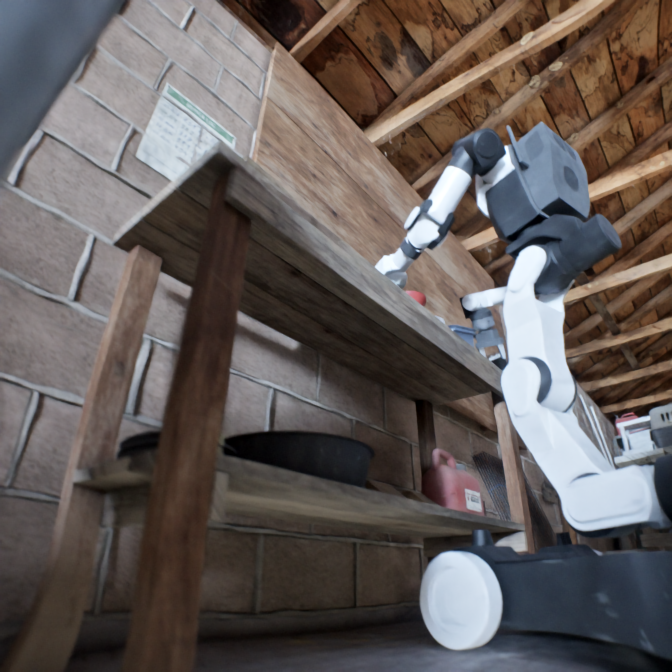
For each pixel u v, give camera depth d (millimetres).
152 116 1306
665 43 2805
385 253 2160
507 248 1358
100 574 812
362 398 1710
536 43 1974
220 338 664
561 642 885
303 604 1180
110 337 868
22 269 885
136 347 904
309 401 1452
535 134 1339
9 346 823
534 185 1290
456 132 2907
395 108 2591
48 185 982
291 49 2287
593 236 1128
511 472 1491
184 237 968
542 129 1318
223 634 970
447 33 2425
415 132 2833
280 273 1079
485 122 2876
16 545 727
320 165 1923
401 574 1554
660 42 2790
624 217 3904
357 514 986
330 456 824
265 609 1083
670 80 3011
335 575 1308
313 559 1262
